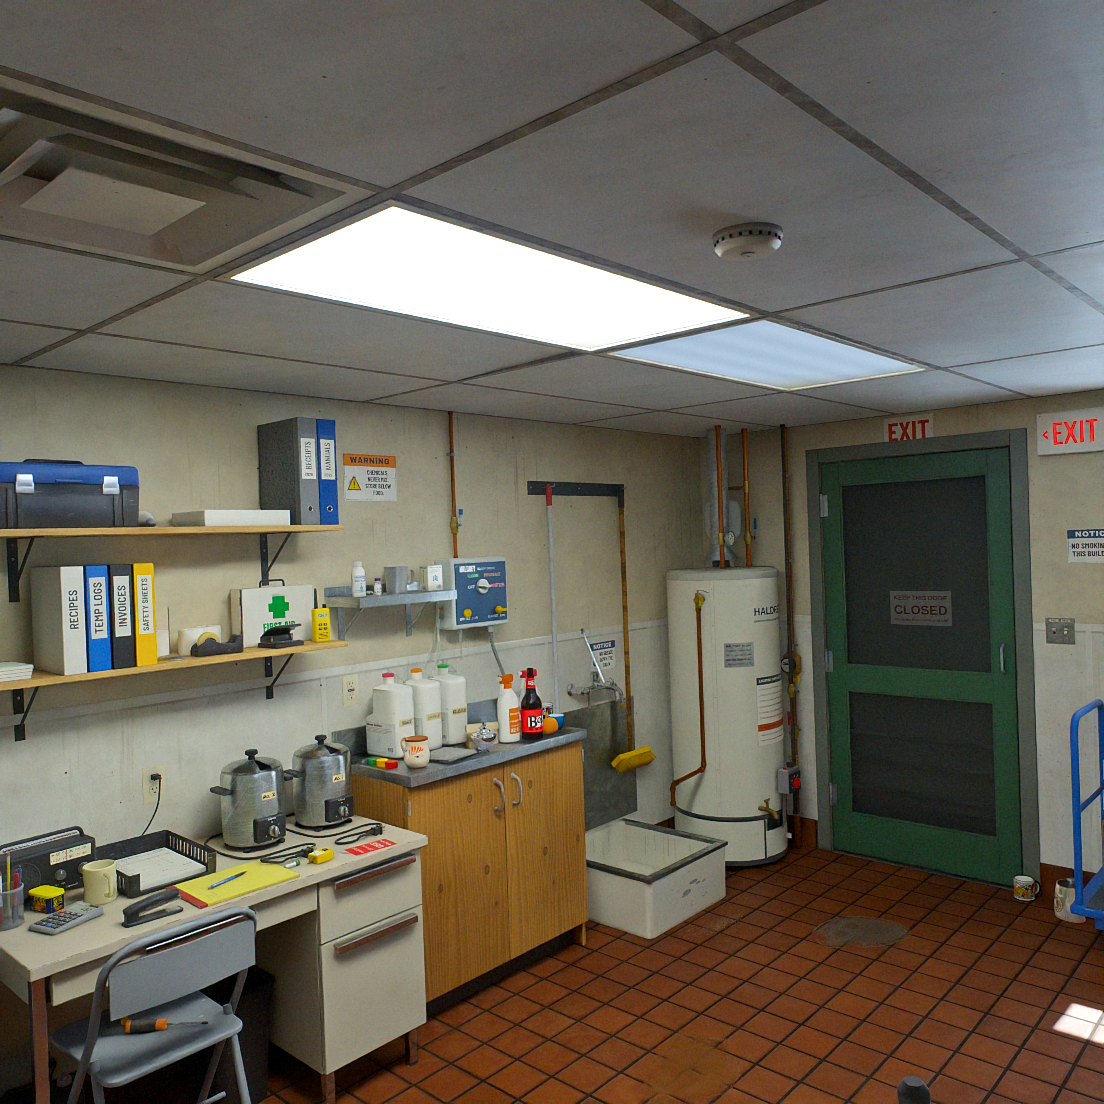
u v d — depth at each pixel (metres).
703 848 4.176
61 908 2.451
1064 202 1.611
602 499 4.629
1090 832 4.005
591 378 3.181
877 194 1.545
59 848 2.562
